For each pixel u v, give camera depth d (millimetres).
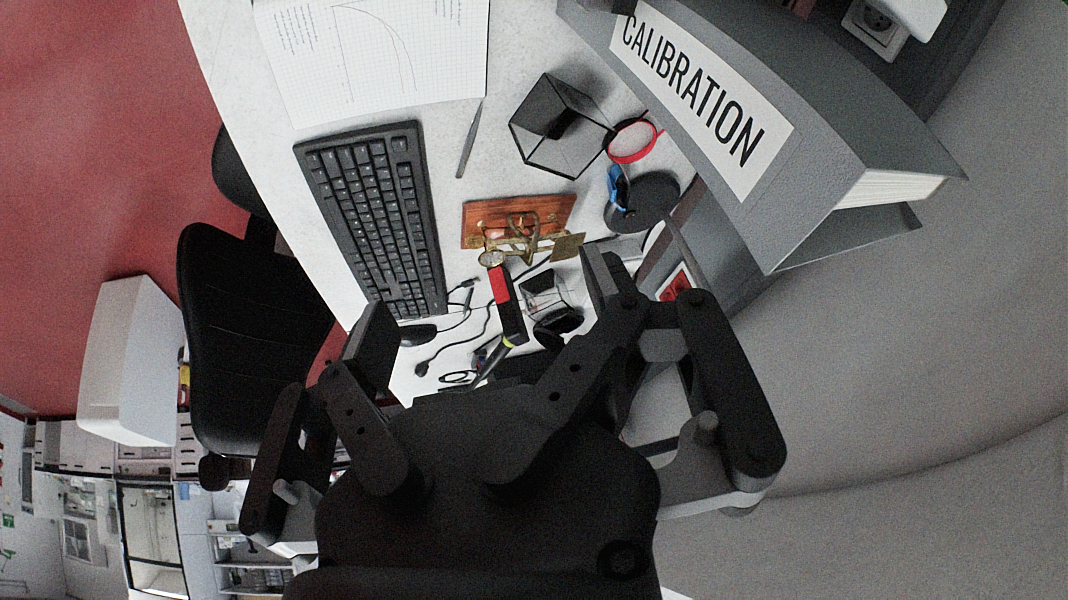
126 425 978
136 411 1083
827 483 435
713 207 579
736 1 205
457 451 79
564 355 87
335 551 62
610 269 128
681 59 171
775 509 490
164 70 698
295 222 440
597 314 131
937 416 254
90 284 1179
